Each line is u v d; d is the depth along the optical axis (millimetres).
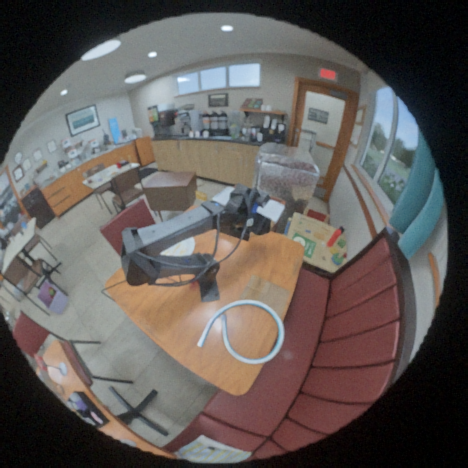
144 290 573
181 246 740
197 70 1847
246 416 377
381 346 233
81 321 1010
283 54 1046
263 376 526
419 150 141
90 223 2125
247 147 2034
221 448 219
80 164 2327
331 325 604
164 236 276
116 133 3176
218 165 2528
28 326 302
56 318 951
